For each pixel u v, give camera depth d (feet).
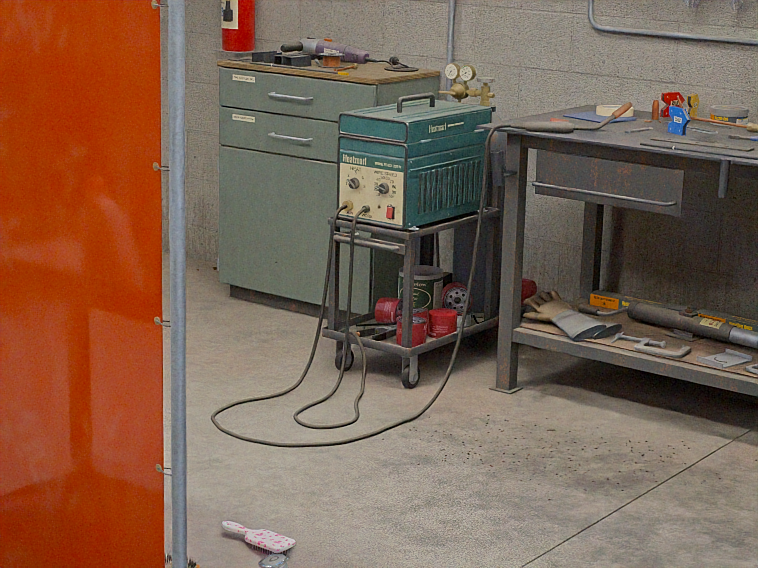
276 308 19.887
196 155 21.965
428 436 15.455
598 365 17.876
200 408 16.092
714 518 13.619
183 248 8.148
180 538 8.523
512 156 16.278
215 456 14.775
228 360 17.707
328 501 13.780
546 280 18.860
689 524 13.478
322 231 19.030
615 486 14.291
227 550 12.724
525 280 18.591
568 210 18.502
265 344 18.348
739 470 14.759
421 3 19.227
